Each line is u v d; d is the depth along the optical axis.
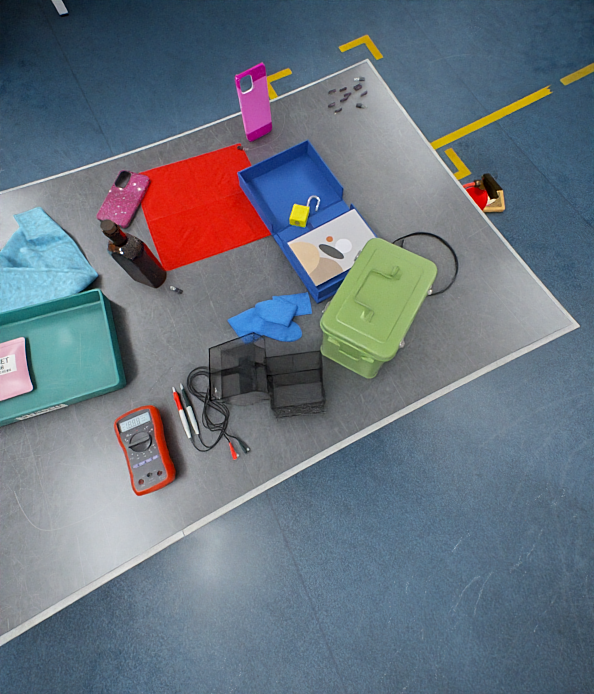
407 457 1.495
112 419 0.708
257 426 0.701
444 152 2.001
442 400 1.570
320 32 2.287
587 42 2.208
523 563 1.381
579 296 1.721
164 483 0.638
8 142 2.024
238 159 0.910
